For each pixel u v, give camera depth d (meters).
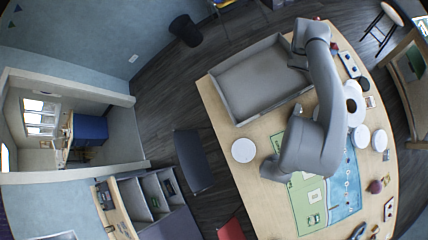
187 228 1.261
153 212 1.333
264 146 0.576
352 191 0.380
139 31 1.314
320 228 0.423
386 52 0.582
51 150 2.190
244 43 1.399
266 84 0.582
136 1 0.902
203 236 1.465
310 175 0.483
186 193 1.590
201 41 1.611
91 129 2.107
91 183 0.984
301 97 0.520
